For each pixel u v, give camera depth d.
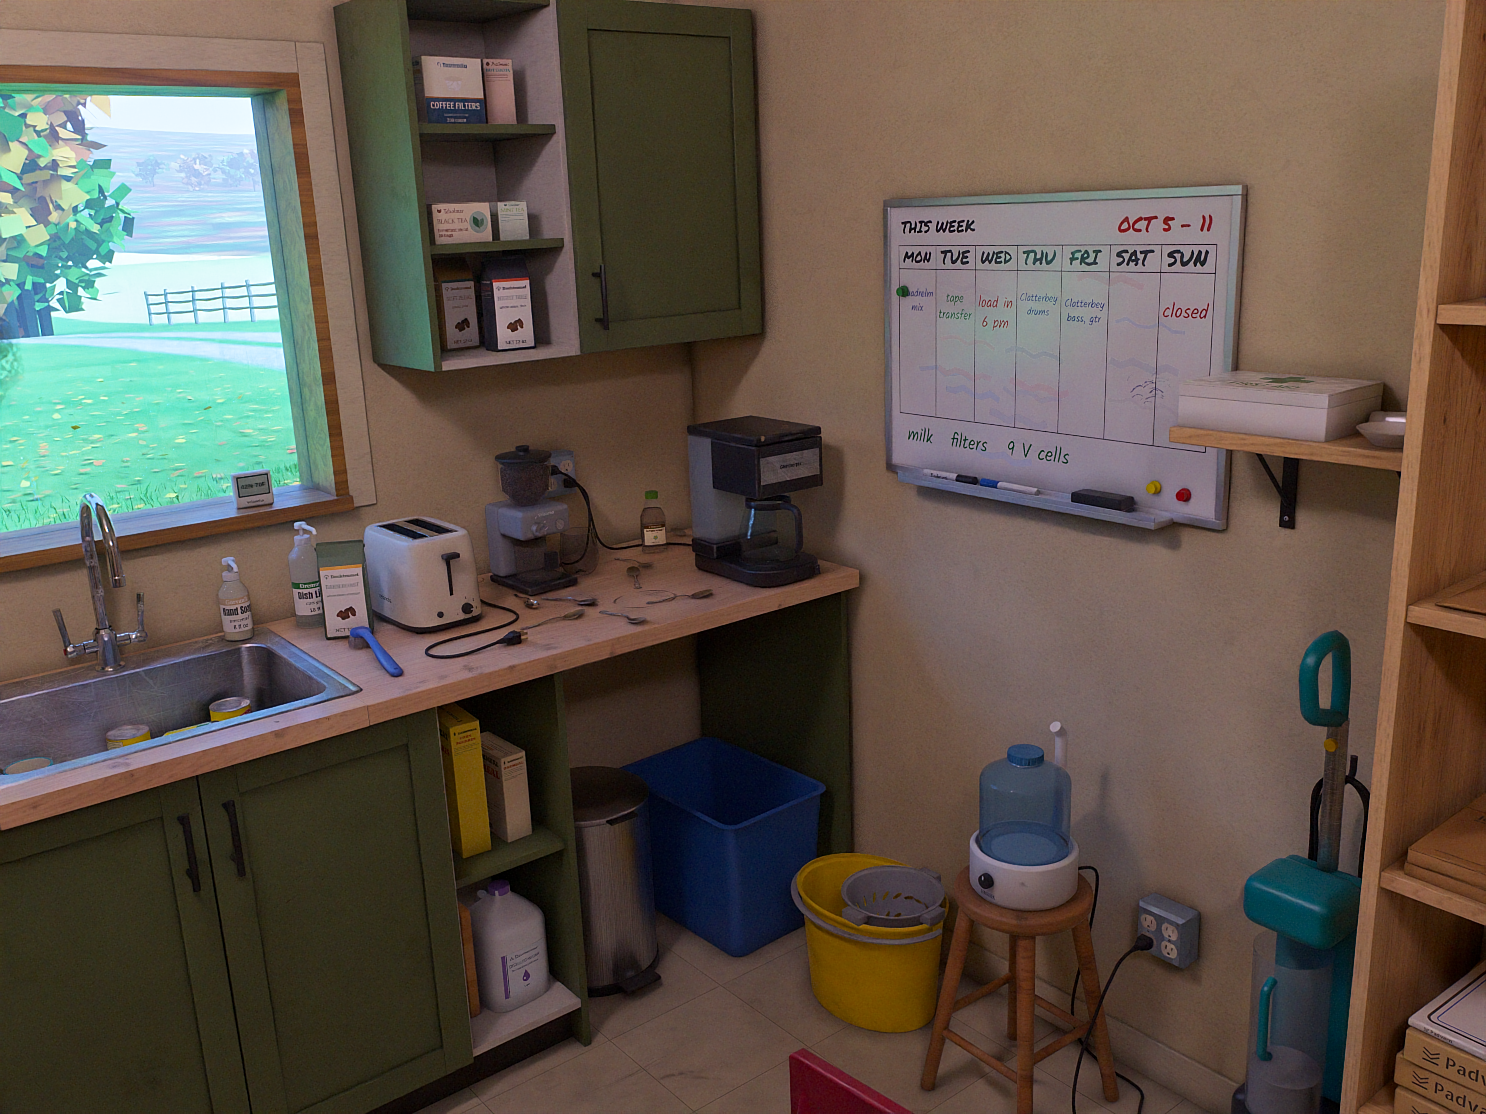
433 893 2.456
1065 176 2.360
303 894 2.299
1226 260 2.134
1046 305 2.434
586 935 2.917
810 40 2.800
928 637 2.872
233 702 2.569
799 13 2.810
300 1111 2.373
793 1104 1.419
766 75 2.930
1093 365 2.378
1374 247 1.956
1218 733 2.336
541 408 3.114
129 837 2.092
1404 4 1.858
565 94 2.653
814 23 2.781
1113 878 2.592
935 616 2.842
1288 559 2.164
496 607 2.801
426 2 2.526
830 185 2.838
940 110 2.557
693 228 2.914
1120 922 2.600
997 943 2.889
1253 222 2.098
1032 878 2.351
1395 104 1.893
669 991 2.970
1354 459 1.837
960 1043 2.520
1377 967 1.771
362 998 2.411
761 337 3.122
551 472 3.071
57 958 2.056
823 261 2.902
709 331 2.984
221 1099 2.264
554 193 2.738
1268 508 2.174
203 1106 2.254
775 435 2.790
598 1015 2.892
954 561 2.765
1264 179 2.069
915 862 3.053
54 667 2.542
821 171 2.851
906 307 2.715
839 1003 2.828
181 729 2.487
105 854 2.073
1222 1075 2.475
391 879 2.404
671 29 2.776
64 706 2.428
